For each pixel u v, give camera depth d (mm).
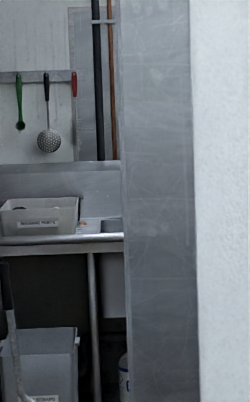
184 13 1535
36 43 5027
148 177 1557
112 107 5032
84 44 5034
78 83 5051
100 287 4529
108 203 5062
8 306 3275
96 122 5038
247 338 1604
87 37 5031
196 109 1567
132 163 1554
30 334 4420
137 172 1556
